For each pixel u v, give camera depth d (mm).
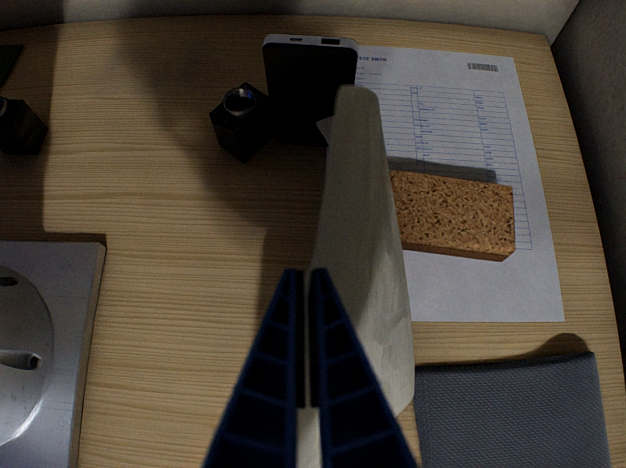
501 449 297
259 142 382
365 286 201
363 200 169
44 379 293
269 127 379
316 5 449
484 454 295
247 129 349
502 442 299
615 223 373
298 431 169
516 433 301
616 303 367
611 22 365
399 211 338
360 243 176
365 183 168
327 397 77
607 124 383
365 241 185
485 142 399
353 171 138
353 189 144
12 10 432
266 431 83
